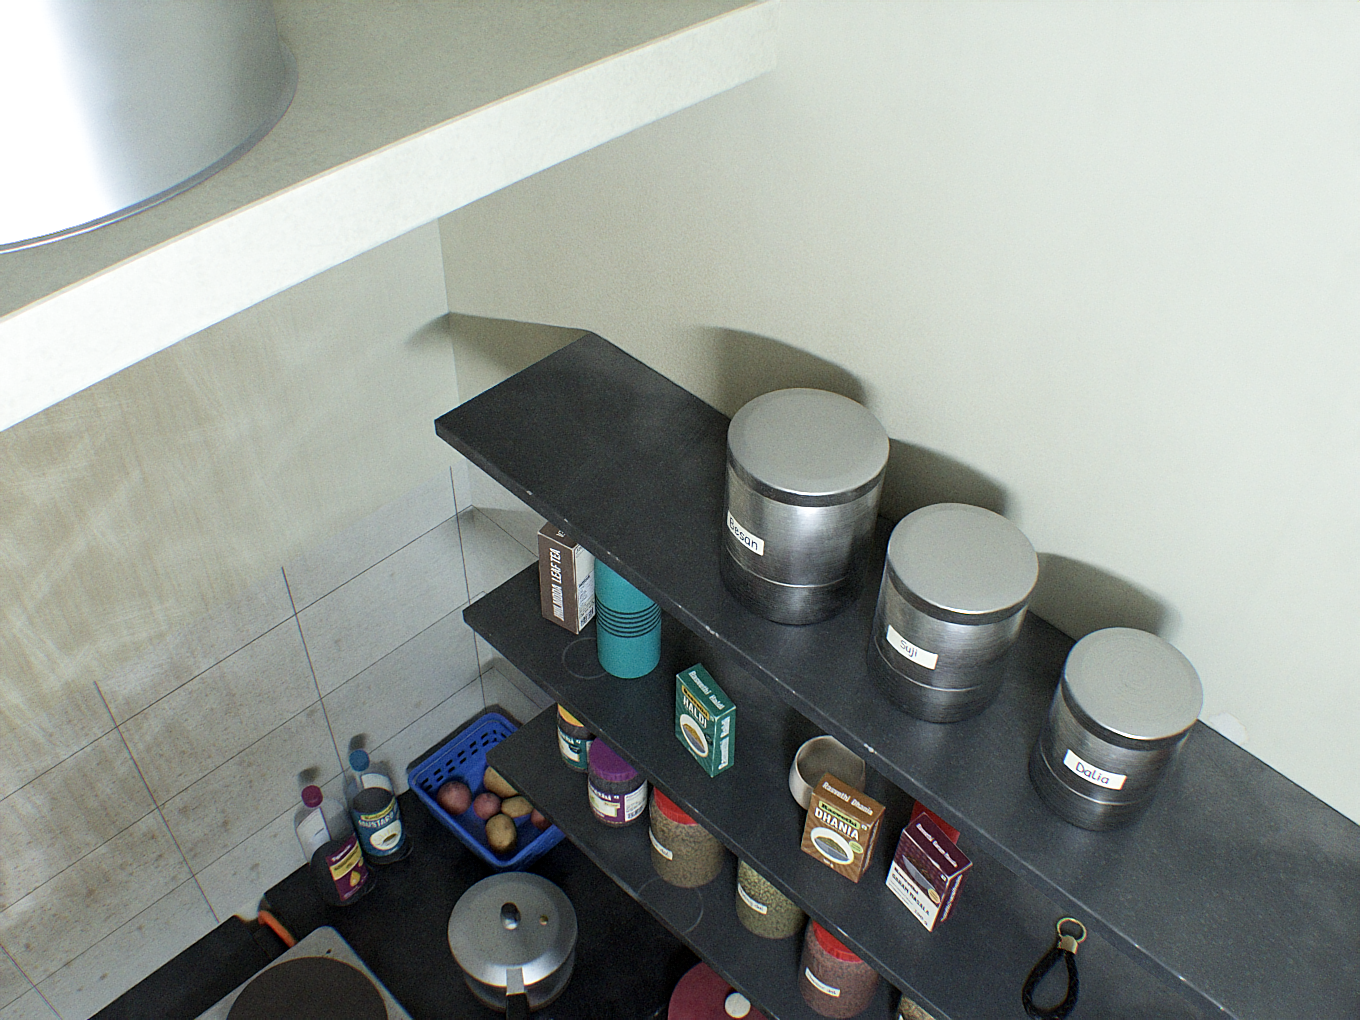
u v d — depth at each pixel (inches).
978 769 41.25
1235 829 39.48
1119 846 39.07
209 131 31.16
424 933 80.16
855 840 49.73
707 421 53.91
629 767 64.25
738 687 58.99
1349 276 31.22
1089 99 34.37
